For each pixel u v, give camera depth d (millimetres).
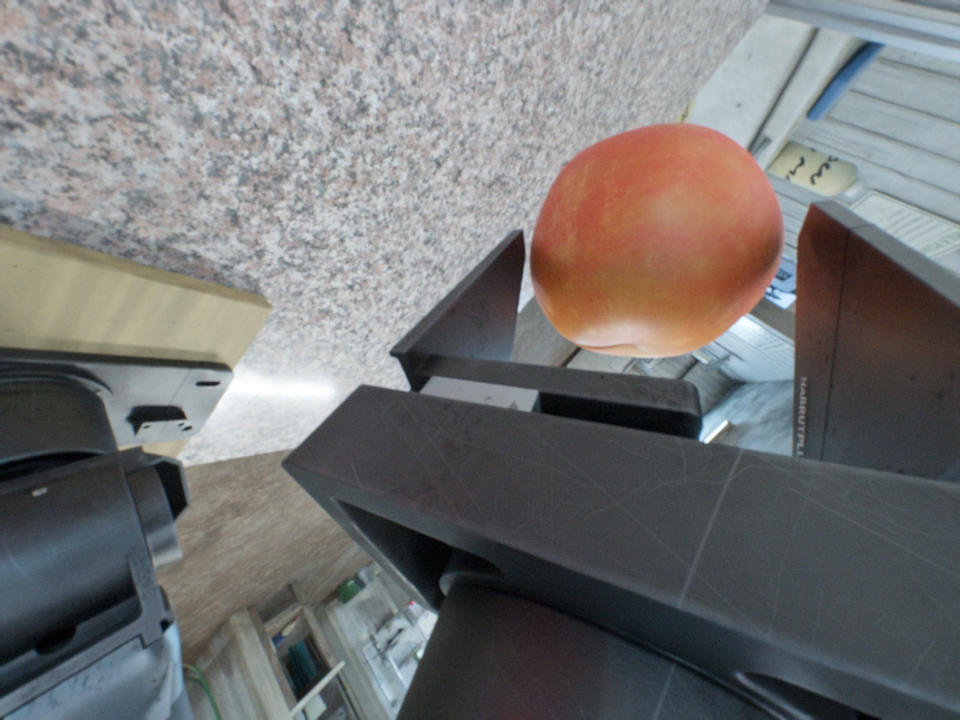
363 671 4168
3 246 137
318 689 2538
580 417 54
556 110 342
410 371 65
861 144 1235
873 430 55
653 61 406
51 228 153
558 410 55
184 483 174
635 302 90
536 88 303
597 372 54
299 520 2256
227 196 193
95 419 169
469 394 56
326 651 2781
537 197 424
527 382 56
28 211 146
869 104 1120
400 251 318
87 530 117
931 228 1299
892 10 437
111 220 166
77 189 151
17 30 118
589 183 93
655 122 520
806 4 489
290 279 256
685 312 89
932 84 978
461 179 312
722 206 81
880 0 444
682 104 546
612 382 52
